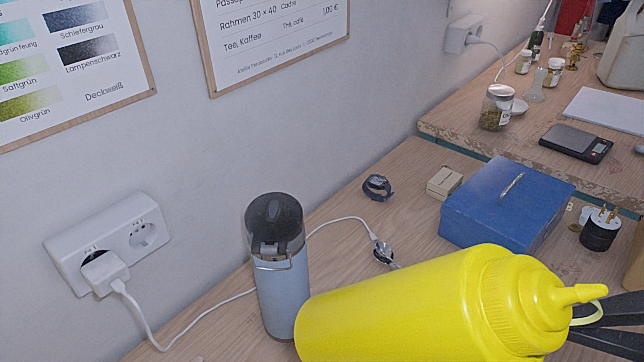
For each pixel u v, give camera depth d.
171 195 0.635
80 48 0.455
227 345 0.676
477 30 1.168
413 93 1.104
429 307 0.264
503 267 0.246
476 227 0.772
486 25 1.292
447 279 0.260
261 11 0.616
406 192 0.965
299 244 0.556
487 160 1.093
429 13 1.003
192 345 0.678
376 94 0.966
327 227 0.882
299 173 0.860
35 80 0.435
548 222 0.766
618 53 1.198
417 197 0.950
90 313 0.609
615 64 1.214
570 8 1.724
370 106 0.967
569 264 0.789
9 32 0.404
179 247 0.689
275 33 0.653
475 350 0.241
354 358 0.333
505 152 1.018
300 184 0.878
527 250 0.727
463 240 0.810
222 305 0.736
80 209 0.535
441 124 1.121
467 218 0.778
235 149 0.697
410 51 1.006
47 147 0.477
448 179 0.943
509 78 1.329
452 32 1.096
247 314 0.720
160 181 0.610
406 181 0.997
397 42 0.946
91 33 0.457
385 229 0.873
